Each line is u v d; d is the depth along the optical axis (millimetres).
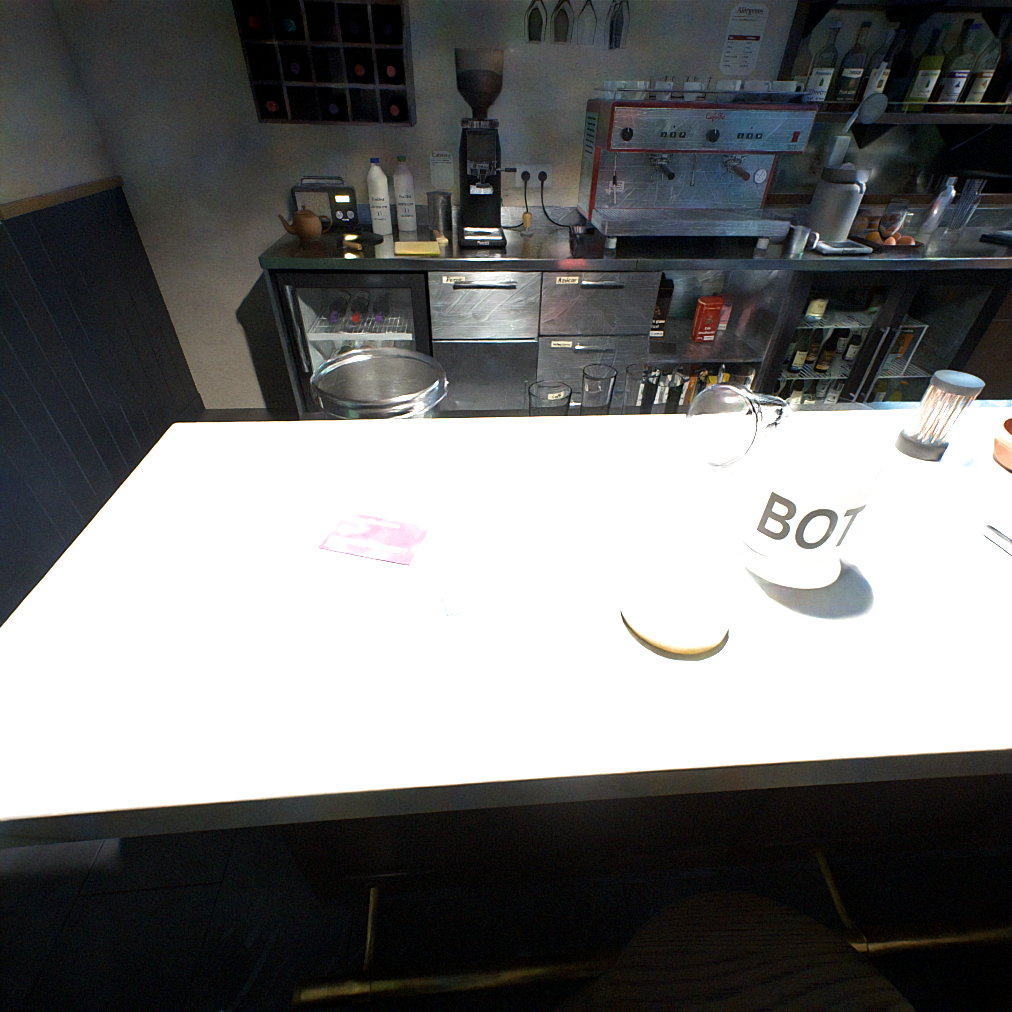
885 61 1930
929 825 1111
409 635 391
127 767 313
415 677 364
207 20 1994
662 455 595
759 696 359
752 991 510
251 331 2691
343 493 526
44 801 298
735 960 527
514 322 2160
